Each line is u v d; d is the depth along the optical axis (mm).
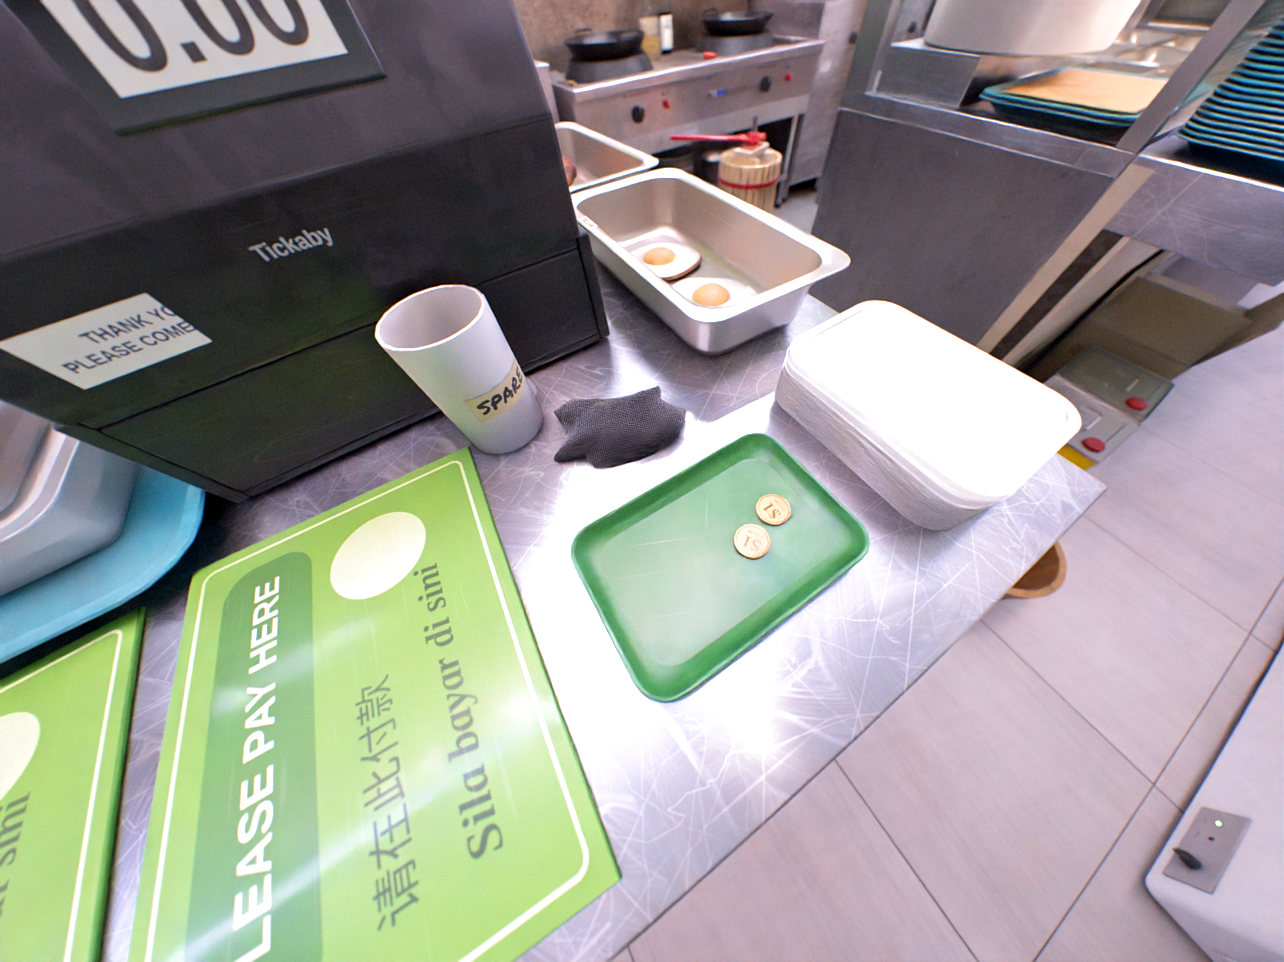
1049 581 826
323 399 248
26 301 147
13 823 167
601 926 143
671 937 670
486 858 154
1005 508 234
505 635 206
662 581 218
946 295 910
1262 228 498
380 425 286
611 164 530
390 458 290
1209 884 576
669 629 203
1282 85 448
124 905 152
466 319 244
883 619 202
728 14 1800
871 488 249
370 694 193
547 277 274
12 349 153
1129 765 761
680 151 1933
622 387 318
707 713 183
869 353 256
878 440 224
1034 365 1204
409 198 194
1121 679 849
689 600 211
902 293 1004
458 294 228
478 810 164
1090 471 1171
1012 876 683
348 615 217
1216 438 1211
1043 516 230
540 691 190
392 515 255
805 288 305
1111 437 846
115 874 158
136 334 172
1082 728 803
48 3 119
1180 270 1778
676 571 221
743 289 376
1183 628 899
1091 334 1044
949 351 253
